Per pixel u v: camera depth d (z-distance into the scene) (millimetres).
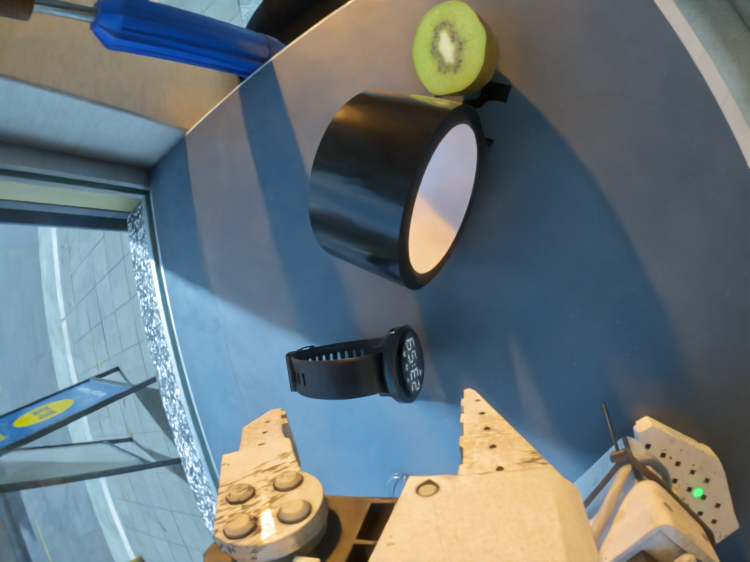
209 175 327
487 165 211
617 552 88
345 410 263
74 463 1041
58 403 1112
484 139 192
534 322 202
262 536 50
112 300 1539
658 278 168
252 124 300
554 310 196
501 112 204
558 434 195
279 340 290
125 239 1454
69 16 163
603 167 179
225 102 317
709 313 154
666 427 162
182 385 371
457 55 181
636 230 173
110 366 1593
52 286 2069
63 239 1919
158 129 330
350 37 251
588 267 186
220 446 336
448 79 190
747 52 465
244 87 305
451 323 225
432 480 64
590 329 187
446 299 226
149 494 1505
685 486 147
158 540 1525
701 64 146
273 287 291
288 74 280
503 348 210
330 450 271
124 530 1761
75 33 245
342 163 147
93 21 177
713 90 145
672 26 151
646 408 171
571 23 179
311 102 269
